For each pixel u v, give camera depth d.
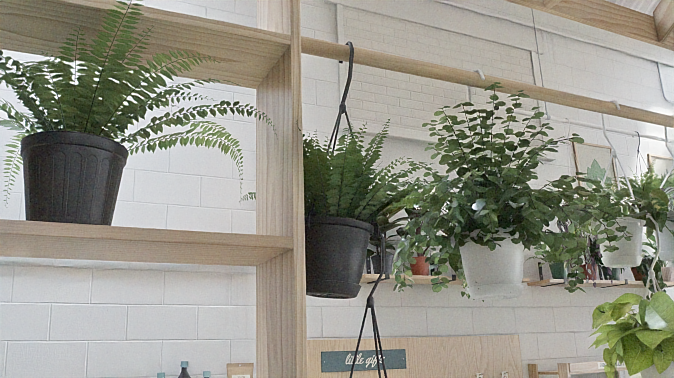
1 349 3.115
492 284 1.132
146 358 3.418
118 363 3.347
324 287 1.003
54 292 3.296
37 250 0.869
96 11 0.889
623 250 1.365
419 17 4.935
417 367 4.132
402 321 4.195
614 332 1.307
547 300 4.814
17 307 3.198
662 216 1.355
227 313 3.685
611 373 1.302
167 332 3.504
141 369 3.392
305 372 0.878
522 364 4.549
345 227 1.018
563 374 4.237
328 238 1.014
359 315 4.065
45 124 0.858
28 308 3.220
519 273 1.151
